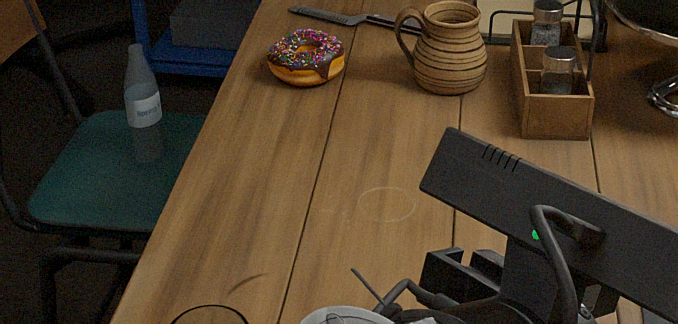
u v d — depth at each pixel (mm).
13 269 2453
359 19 1479
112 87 3219
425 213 1087
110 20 3640
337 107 1280
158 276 1002
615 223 357
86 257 1548
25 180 2778
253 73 1359
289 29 1472
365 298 971
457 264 453
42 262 1568
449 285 453
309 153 1190
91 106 3048
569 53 1185
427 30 1277
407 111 1270
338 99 1298
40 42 1746
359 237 1052
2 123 3037
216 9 3116
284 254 1030
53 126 3019
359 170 1158
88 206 1572
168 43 3146
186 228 1068
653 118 1250
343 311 326
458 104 1284
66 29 3580
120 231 1546
